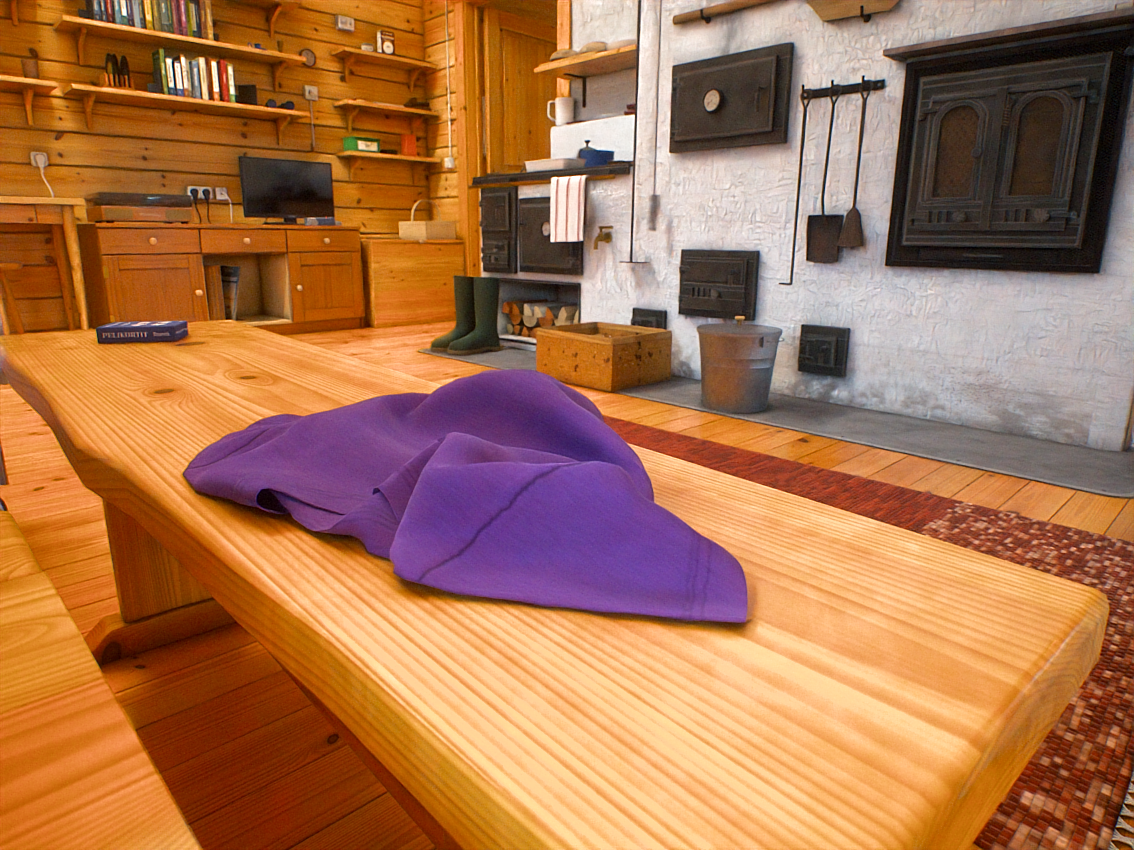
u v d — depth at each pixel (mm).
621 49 3350
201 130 4026
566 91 3989
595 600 264
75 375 694
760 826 166
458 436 334
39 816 151
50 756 169
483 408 431
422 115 4809
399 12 4714
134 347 870
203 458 425
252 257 4324
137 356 805
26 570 263
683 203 2817
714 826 166
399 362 3283
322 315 4265
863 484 1664
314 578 285
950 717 204
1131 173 1821
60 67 3534
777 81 2427
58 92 3547
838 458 1884
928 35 2101
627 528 279
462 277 3568
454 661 230
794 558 305
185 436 485
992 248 2103
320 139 4503
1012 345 2078
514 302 3835
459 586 272
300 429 424
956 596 273
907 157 2215
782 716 204
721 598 265
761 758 187
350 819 707
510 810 175
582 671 225
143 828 149
